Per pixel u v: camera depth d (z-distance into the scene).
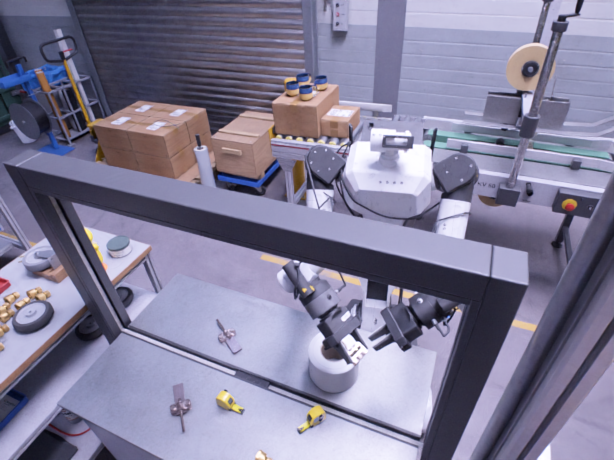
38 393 1.377
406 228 0.693
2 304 1.374
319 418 1.070
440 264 0.619
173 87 4.111
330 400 1.151
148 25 3.784
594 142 2.153
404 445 1.041
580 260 0.360
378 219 1.298
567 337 0.409
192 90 4.037
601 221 0.332
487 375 0.725
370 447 1.042
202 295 1.503
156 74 4.100
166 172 3.479
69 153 4.353
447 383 0.786
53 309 1.321
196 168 3.636
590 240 0.345
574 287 0.377
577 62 2.701
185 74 3.954
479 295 0.622
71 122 4.672
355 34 3.181
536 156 2.088
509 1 2.653
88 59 4.329
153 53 3.954
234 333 1.336
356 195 1.214
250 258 2.842
